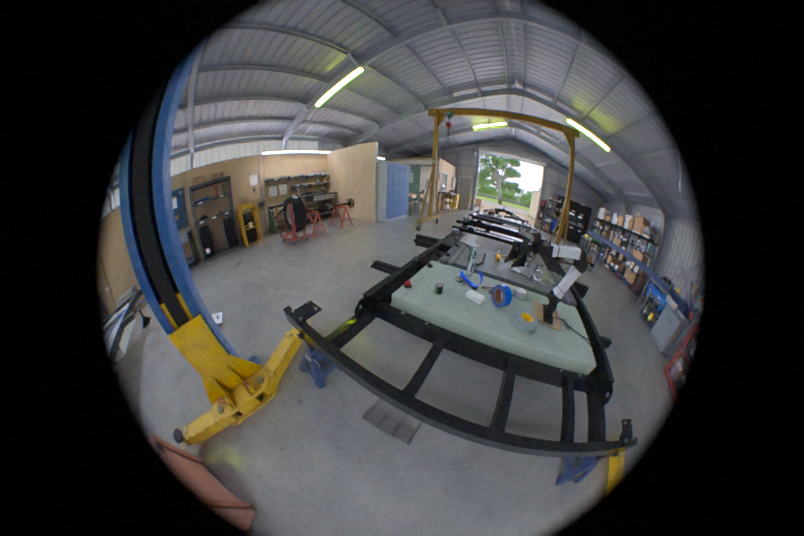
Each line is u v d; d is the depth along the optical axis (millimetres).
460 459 533
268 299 1651
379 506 282
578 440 326
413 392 546
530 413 695
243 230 2927
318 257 2704
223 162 2231
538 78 1303
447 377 1060
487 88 2605
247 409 556
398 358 1207
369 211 5026
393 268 1477
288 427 610
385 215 4892
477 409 818
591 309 1583
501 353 691
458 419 439
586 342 559
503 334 709
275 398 755
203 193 2070
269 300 1638
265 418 602
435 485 403
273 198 4036
